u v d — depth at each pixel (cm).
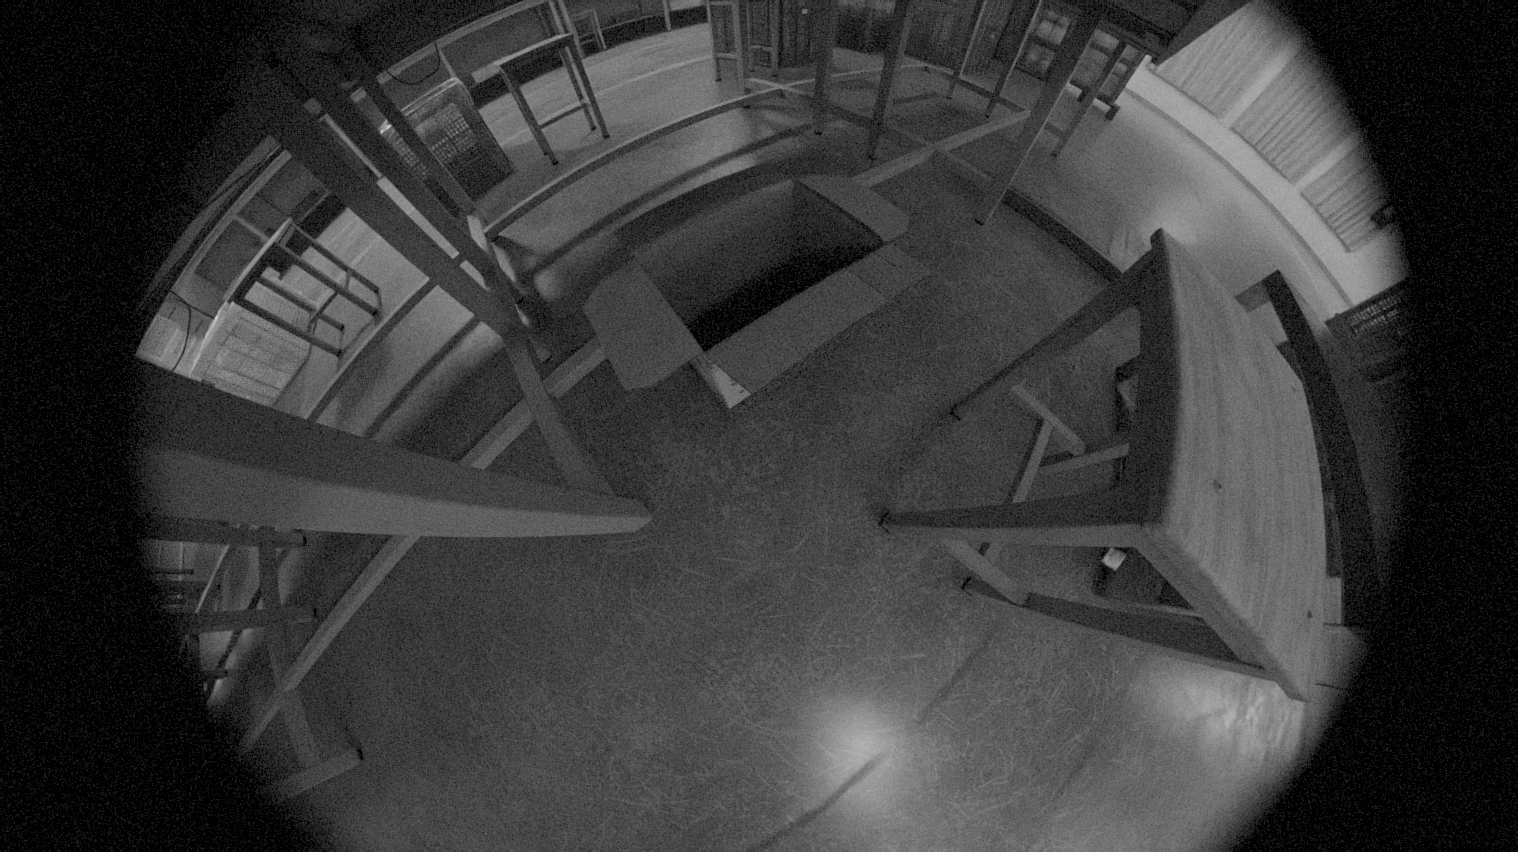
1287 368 9.7
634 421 56.4
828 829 27.7
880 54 164.4
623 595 44.8
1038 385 57.7
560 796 28.3
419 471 12.7
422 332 68.0
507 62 57.6
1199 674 27.5
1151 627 13.4
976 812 26.3
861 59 153.2
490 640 39.6
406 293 76.2
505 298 51.9
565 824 25.7
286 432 5.7
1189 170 155.3
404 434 55.4
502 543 47.1
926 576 45.2
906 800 29.2
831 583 45.7
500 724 33.0
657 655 41.1
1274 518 6.0
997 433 54.1
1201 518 6.9
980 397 46.5
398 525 11.0
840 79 99.7
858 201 42.3
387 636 36.2
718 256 48.8
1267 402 8.6
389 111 33.7
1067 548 44.6
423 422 56.6
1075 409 55.3
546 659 39.4
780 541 48.4
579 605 43.7
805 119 103.1
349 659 31.7
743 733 35.9
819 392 57.9
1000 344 61.6
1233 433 8.1
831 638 42.2
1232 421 8.4
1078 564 43.1
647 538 48.6
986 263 71.2
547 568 45.9
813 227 48.8
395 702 30.3
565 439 40.8
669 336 33.3
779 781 32.2
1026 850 20.3
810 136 96.3
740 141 95.1
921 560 46.3
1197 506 7.1
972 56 142.9
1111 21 29.6
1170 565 8.5
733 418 54.4
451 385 60.4
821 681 39.4
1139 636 13.9
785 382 56.7
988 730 33.1
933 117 110.4
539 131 84.0
